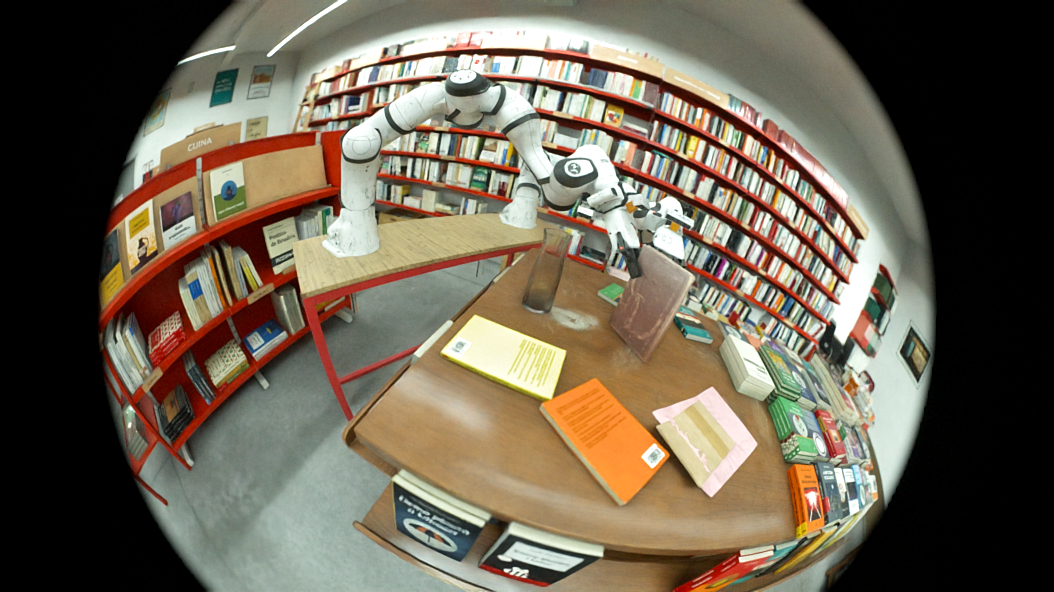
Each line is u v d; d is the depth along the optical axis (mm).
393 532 344
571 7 1301
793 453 322
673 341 700
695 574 287
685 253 2033
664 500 296
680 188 1780
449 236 955
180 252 351
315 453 867
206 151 376
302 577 349
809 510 169
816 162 974
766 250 1741
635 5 1073
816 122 810
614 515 276
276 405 957
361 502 777
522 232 1181
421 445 321
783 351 795
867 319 1184
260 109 2109
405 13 1592
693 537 232
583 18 1355
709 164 1587
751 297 1908
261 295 868
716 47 1023
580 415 406
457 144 2212
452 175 2393
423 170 2454
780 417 433
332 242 699
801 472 269
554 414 398
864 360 1196
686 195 1781
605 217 588
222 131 410
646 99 1499
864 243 959
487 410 399
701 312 2070
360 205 626
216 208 526
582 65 1517
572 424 388
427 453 313
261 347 945
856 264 1151
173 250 323
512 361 487
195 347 607
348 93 2348
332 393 1171
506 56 1794
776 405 470
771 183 1499
